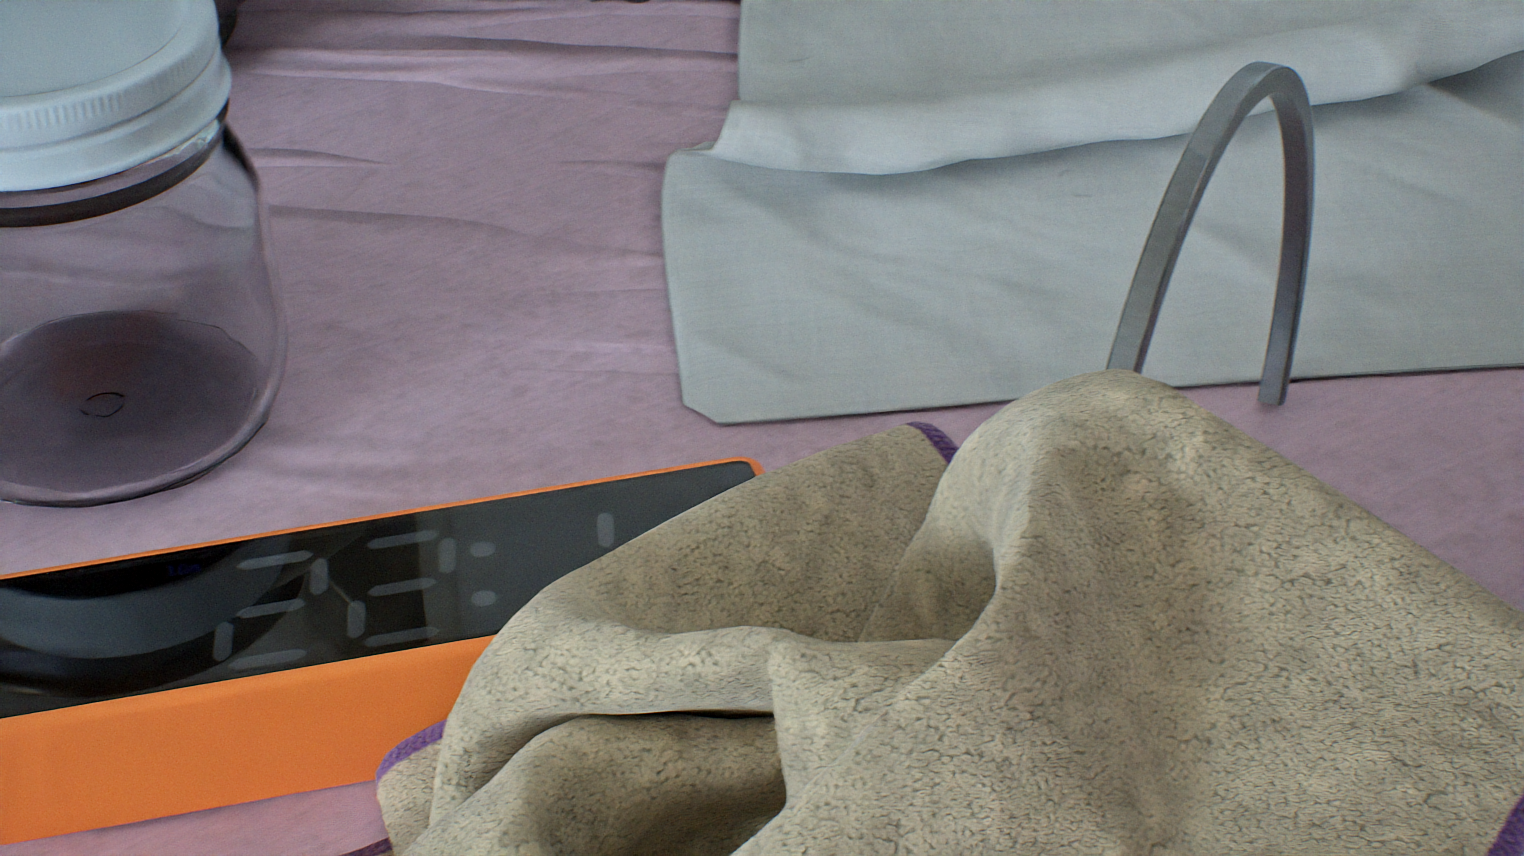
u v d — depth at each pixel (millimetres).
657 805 433
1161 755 411
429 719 490
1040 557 402
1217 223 643
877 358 601
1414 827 406
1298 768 412
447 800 445
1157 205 652
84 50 534
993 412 587
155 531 563
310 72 726
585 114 704
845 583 494
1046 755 393
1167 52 691
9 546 560
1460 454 569
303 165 686
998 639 388
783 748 420
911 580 470
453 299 633
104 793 483
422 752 481
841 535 496
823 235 645
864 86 705
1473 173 659
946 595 464
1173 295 619
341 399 600
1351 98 674
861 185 662
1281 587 424
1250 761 413
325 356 614
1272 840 404
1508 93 692
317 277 642
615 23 739
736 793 439
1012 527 406
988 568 454
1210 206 650
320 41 740
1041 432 422
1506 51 679
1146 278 460
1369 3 733
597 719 435
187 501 571
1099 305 616
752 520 485
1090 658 406
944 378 594
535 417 591
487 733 439
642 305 628
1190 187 466
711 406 589
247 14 753
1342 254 631
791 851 384
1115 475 423
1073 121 656
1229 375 593
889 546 502
